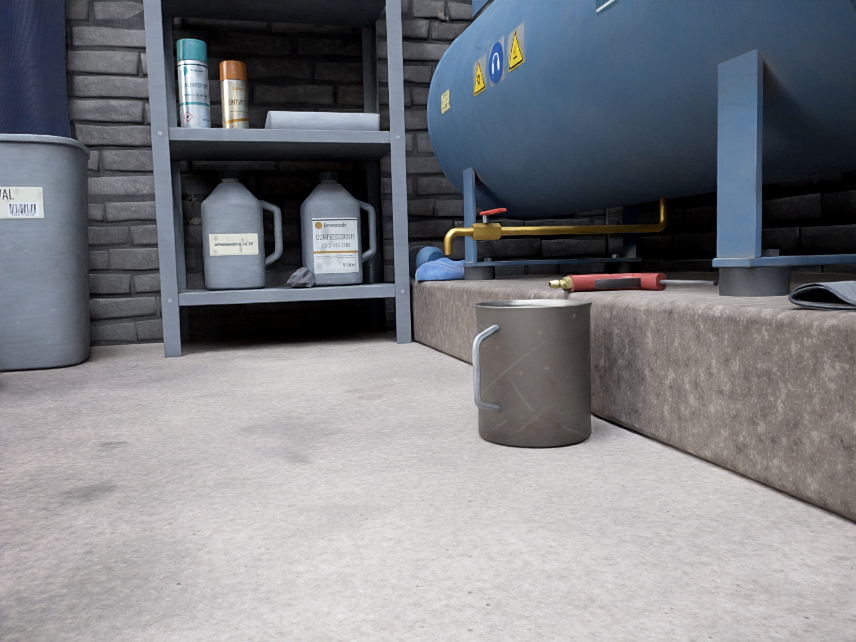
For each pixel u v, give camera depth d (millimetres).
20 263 1401
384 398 1035
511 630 380
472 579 442
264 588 438
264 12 1809
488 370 759
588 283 926
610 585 428
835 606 395
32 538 531
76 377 1326
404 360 1426
